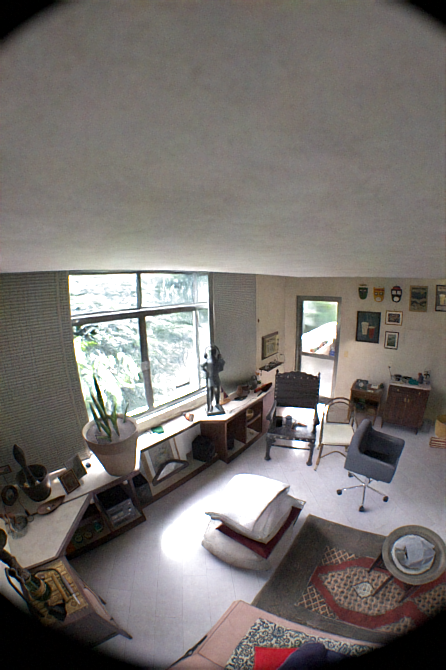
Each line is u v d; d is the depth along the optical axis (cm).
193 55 10.2
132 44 8.3
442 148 16.5
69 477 135.6
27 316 136.1
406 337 322.8
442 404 282.7
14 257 72.2
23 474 119.0
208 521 186.0
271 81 13.1
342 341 398.4
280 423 290.1
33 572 54.3
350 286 378.5
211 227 64.5
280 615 84.3
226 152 25.2
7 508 92.4
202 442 273.2
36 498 110.4
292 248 102.7
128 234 65.8
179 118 17.9
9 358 125.4
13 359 127.9
